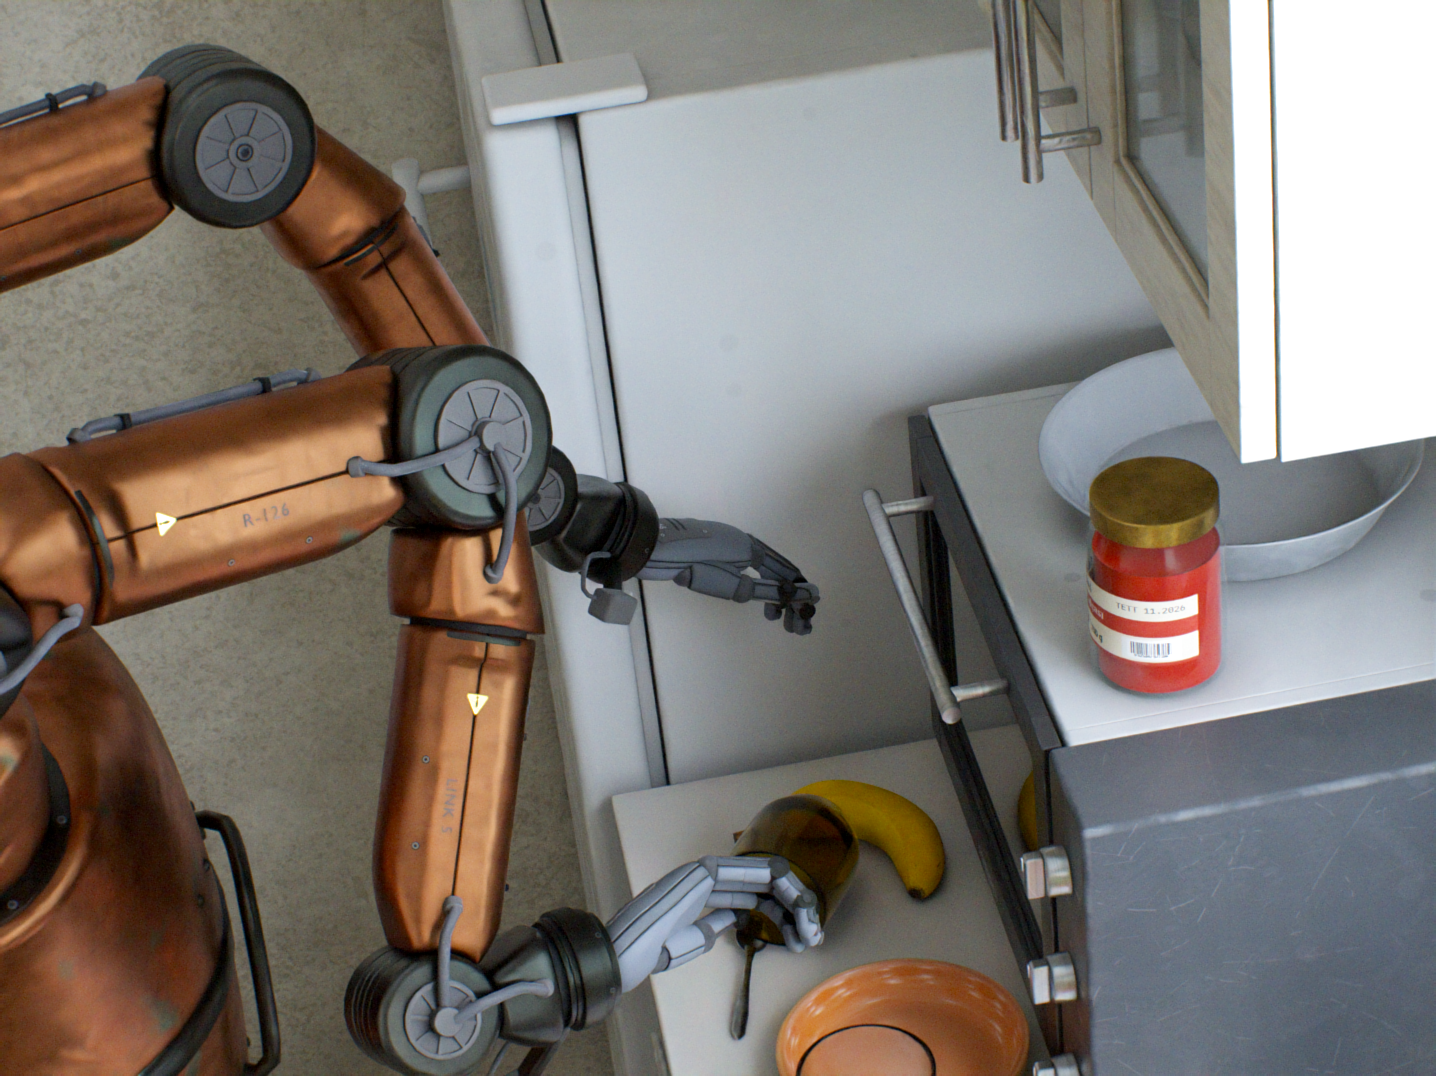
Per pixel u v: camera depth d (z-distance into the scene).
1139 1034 1.835
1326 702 1.824
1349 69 1.423
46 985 1.610
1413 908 1.818
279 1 2.565
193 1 2.553
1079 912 1.798
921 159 2.079
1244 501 2.000
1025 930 2.035
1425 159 1.454
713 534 2.074
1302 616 1.896
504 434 1.633
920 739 2.327
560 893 3.089
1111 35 1.655
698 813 2.264
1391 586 1.912
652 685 2.280
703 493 2.188
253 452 1.567
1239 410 1.513
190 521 1.545
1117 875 1.769
